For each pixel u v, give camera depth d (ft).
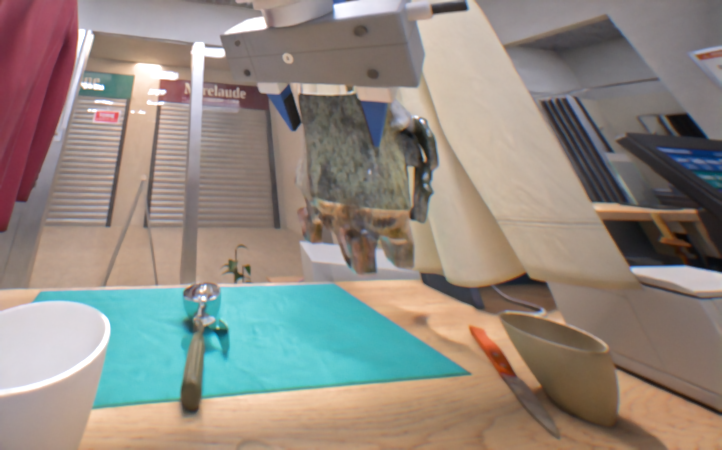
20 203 6.245
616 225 2.768
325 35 0.572
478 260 1.395
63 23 2.572
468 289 1.941
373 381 1.194
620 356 1.343
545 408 1.102
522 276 2.361
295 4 0.602
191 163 7.329
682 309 1.210
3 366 0.938
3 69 1.613
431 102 1.761
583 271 1.089
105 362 1.228
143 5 9.376
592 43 11.569
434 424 1.010
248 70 0.750
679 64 4.667
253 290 1.979
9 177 1.898
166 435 0.923
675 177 1.735
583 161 9.213
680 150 1.893
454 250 1.455
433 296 2.029
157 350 1.320
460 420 1.031
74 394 0.729
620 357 1.343
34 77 2.140
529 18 6.626
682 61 4.644
